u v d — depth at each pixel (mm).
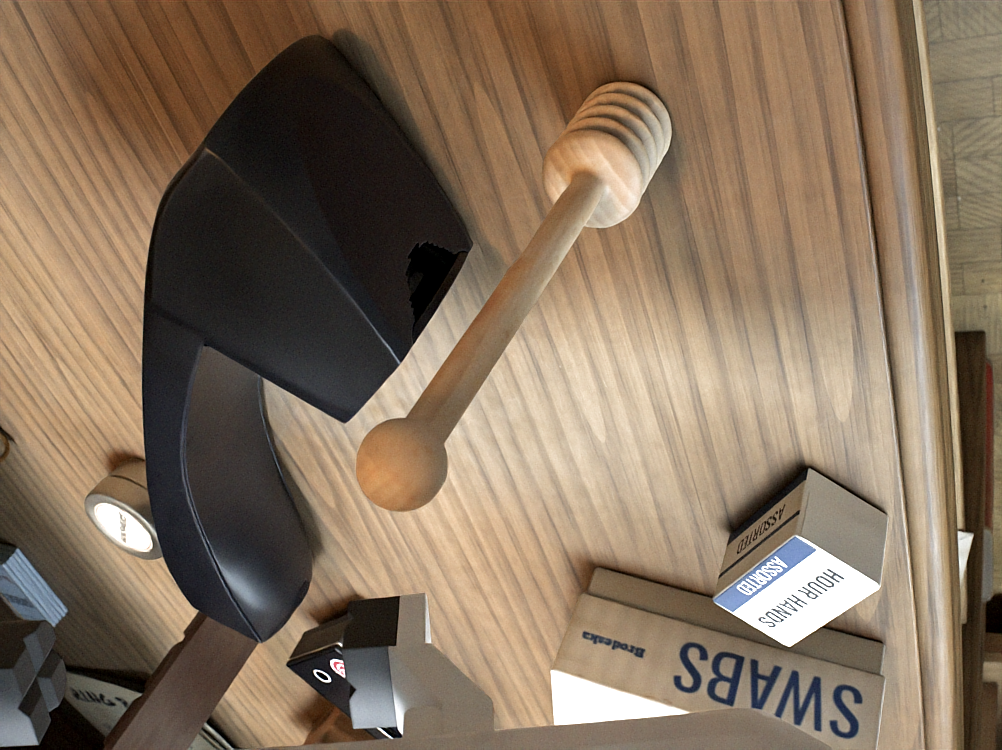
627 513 272
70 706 640
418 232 206
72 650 555
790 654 263
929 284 193
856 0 161
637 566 286
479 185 217
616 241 212
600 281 221
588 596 283
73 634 534
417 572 339
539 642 337
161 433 249
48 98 255
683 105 185
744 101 180
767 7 167
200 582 309
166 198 181
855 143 177
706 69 179
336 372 203
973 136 811
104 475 387
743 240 200
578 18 182
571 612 317
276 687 461
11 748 620
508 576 317
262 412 305
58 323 326
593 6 180
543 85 195
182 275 194
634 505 269
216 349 212
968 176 836
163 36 225
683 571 279
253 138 174
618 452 257
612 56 185
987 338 932
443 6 192
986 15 743
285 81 180
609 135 169
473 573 325
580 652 269
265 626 328
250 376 283
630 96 181
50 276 310
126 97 243
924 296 194
